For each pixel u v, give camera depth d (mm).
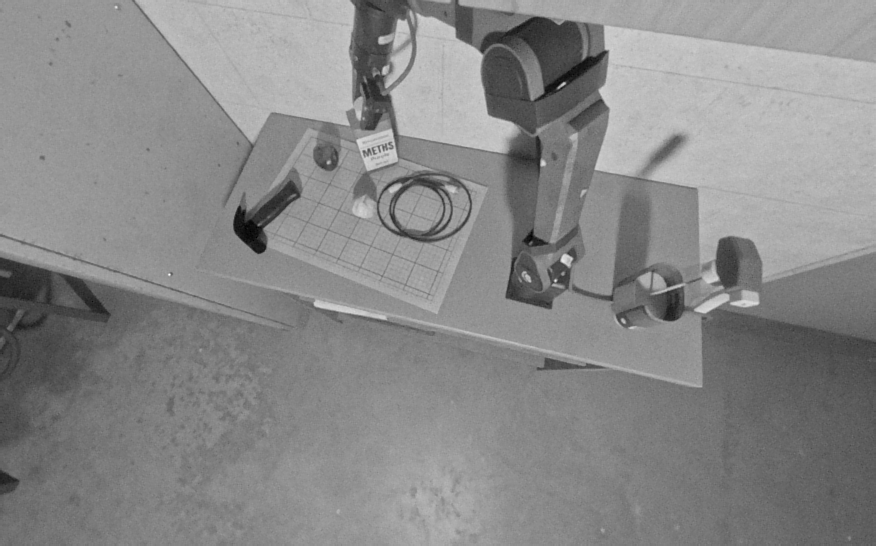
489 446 1324
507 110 287
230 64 643
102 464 1332
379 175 684
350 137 721
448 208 656
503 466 1300
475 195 664
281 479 1302
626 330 576
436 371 1421
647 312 484
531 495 1267
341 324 1495
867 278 828
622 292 558
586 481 1278
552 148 300
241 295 992
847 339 1234
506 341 575
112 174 575
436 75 557
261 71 642
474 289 605
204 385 1422
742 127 517
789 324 1227
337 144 712
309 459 1323
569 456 1307
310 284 615
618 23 169
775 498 1247
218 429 1365
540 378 1403
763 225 728
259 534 1245
